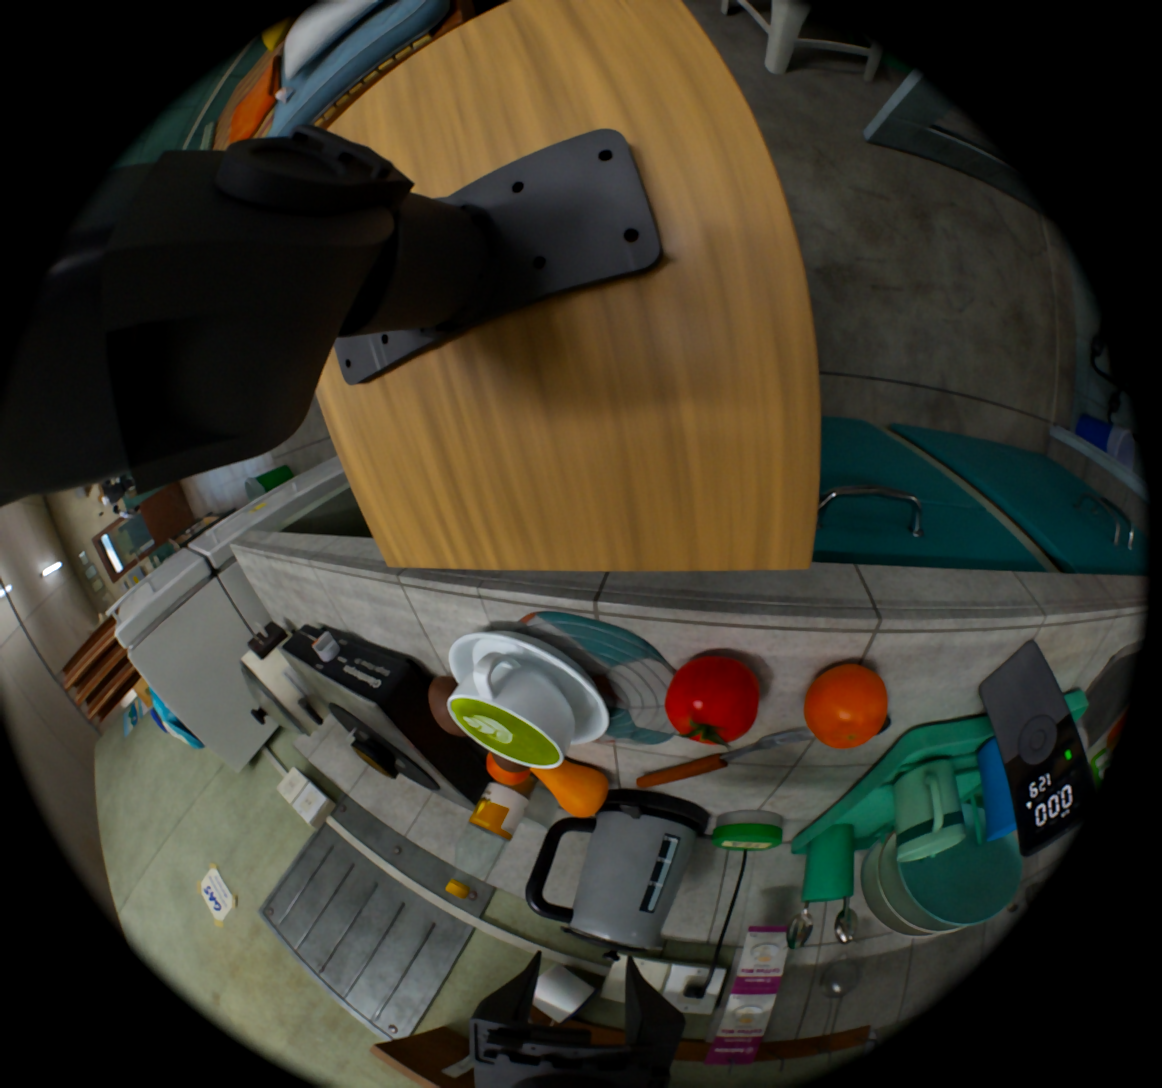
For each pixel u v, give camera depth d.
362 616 0.403
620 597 0.238
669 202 0.092
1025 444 0.383
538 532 0.203
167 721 0.409
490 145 0.092
